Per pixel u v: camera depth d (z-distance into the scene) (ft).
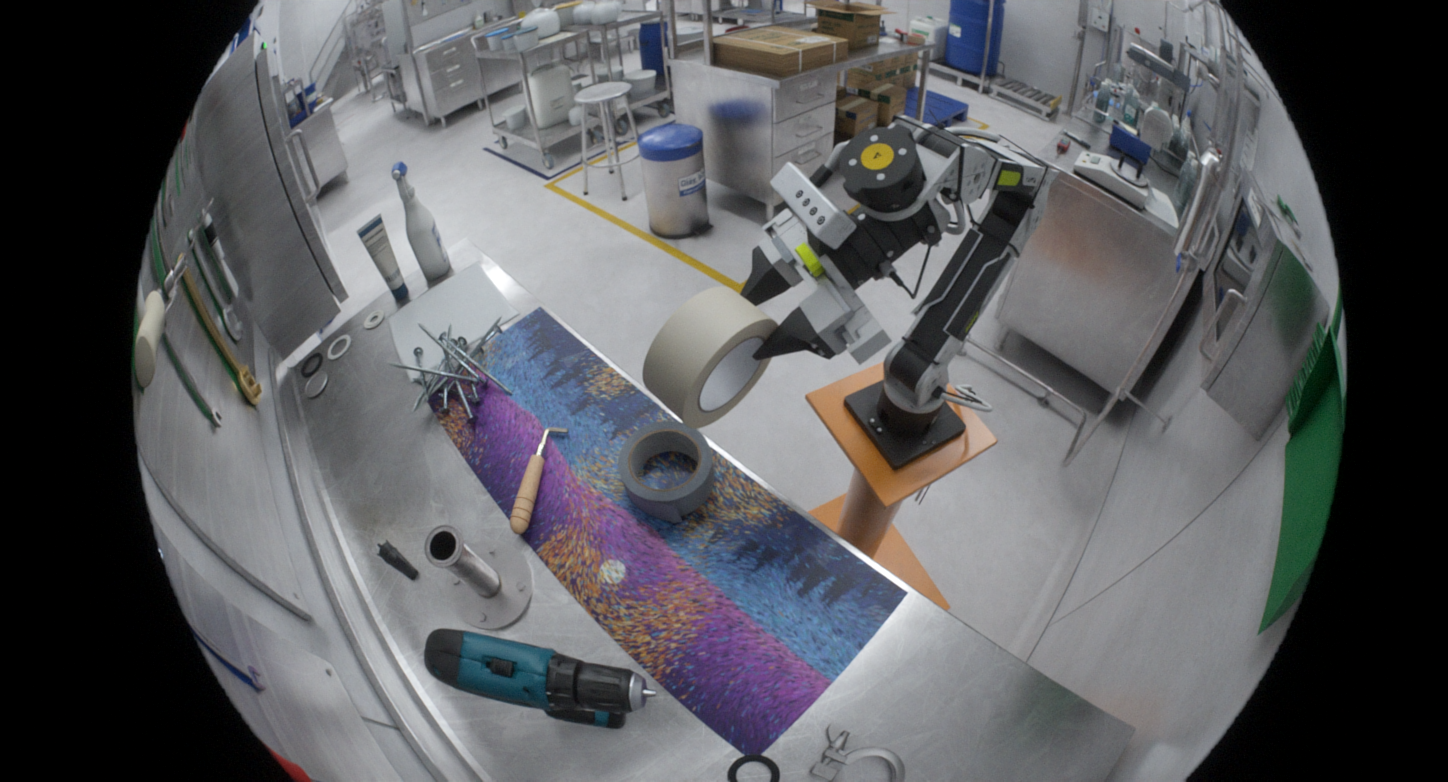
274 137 1.875
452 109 13.077
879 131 1.233
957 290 2.094
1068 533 4.738
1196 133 6.290
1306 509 0.693
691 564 1.876
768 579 1.830
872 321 1.323
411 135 13.675
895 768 1.274
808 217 1.258
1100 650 2.343
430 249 2.937
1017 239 1.950
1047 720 1.324
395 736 1.066
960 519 5.001
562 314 7.185
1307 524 0.635
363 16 17.670
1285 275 1.145
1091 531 4.414
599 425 2.302
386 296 3.033
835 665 1.597
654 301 7.279
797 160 7.675
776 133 6.962
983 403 2.468
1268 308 1.323
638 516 2.010
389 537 1.898
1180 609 1.651
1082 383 6.097
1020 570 4.544
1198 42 5.691
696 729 1.458
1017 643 4.016
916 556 4.777
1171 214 3.997
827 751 1.345
